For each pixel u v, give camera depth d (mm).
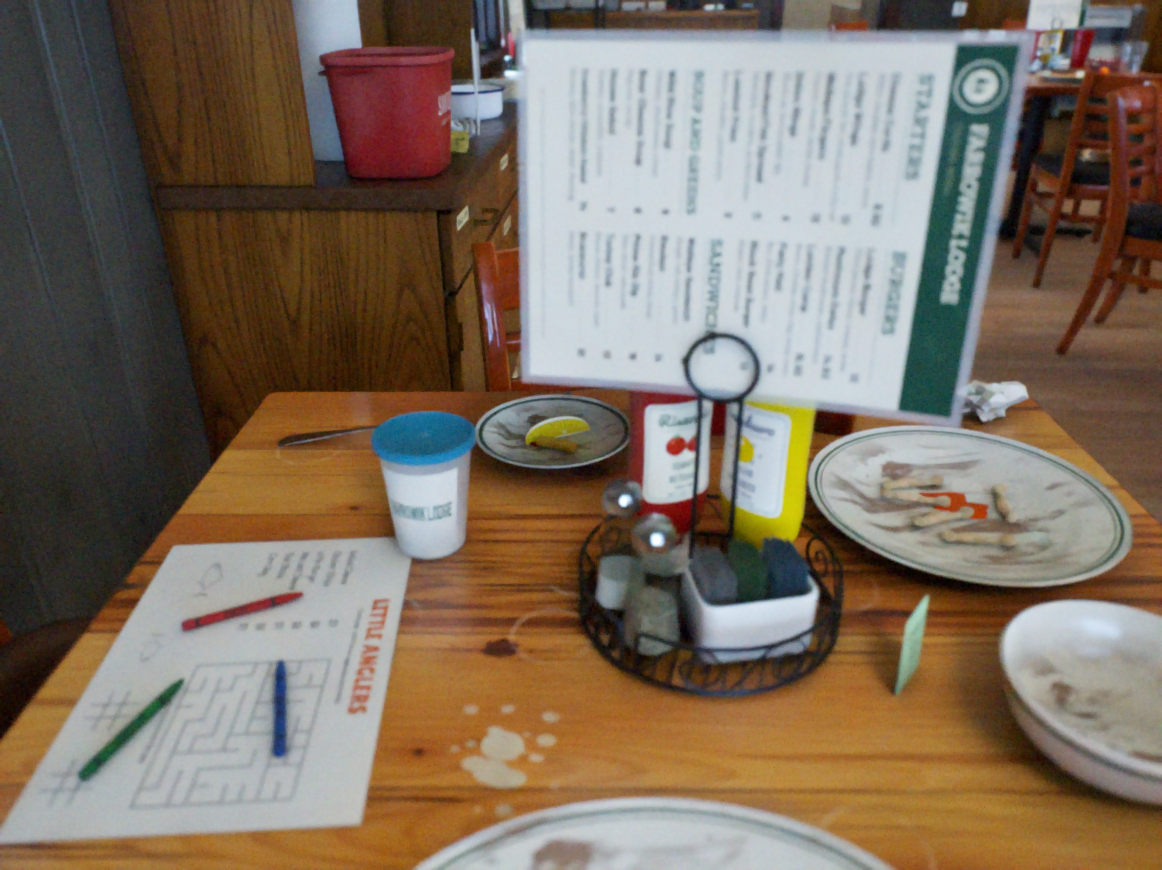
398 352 1535
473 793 542
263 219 1444
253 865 500
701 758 564
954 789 541
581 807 501
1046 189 5358
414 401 1040
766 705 604
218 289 1505
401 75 1364
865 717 594
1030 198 3929
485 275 1280
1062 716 584
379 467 902
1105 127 3398
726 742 576
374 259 1461
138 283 1412
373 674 634
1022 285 3759
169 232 1465
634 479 687
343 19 1513
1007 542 748
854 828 517
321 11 1491
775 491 654
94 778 555
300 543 781
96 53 1290
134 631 679
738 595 622
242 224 1450
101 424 1322
